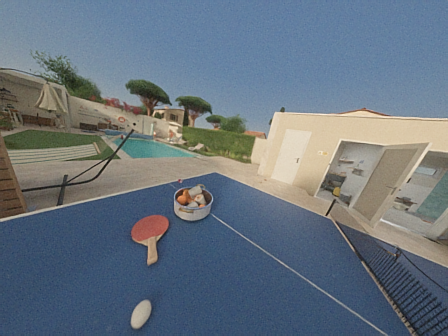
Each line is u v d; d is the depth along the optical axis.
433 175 3.651
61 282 0.248
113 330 0.203
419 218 3.308
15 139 3.072
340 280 0.382
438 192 3.552
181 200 0.576
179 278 0.310
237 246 0.456
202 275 0.329
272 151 4.048
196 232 0.487
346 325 0.268
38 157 1.182
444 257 1.612
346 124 2.793
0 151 0.770
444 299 0.369
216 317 0.249
